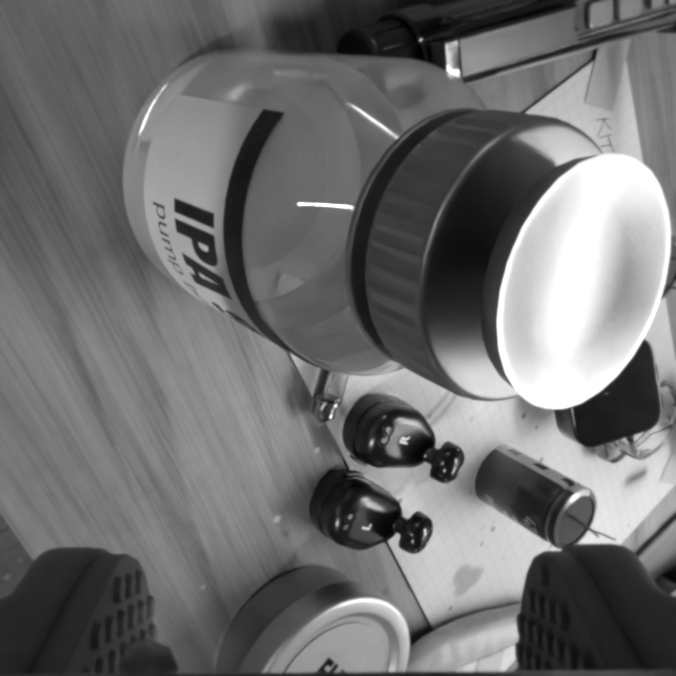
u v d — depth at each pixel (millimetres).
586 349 124
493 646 297
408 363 126
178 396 204
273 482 231
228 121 144
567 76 252
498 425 282
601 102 263
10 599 84
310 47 197
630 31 228
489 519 295
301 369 224
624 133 275
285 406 225
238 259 138
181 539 218
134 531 209
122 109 175
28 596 84
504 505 273
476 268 117
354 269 125
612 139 272
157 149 161
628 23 224
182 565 221
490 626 296
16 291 173
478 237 115
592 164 108
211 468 217
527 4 204
